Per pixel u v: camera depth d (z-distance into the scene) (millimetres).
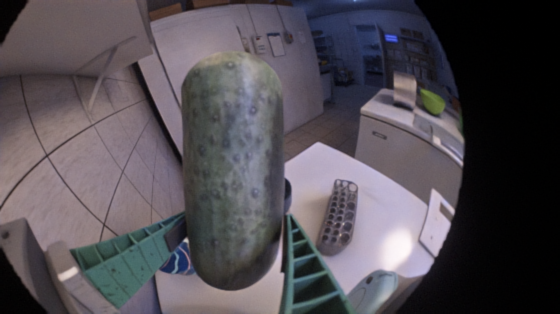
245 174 53
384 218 160
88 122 337
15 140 65
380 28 1369
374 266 99
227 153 53
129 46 361
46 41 73
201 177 57
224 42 1352
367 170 285
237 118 54
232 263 51
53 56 125
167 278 229
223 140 54
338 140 1620
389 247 103
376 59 3605
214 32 1273
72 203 176
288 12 1437
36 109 125
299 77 1907
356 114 1946
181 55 1272
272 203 57
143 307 151
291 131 2219
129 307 123
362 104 2149
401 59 1272
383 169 509
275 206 59
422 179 220
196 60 1342
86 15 105
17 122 70
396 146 396
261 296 161
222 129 54
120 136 552
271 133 59
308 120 2284
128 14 186
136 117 903
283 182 65
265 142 57
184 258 189
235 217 52
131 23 230
